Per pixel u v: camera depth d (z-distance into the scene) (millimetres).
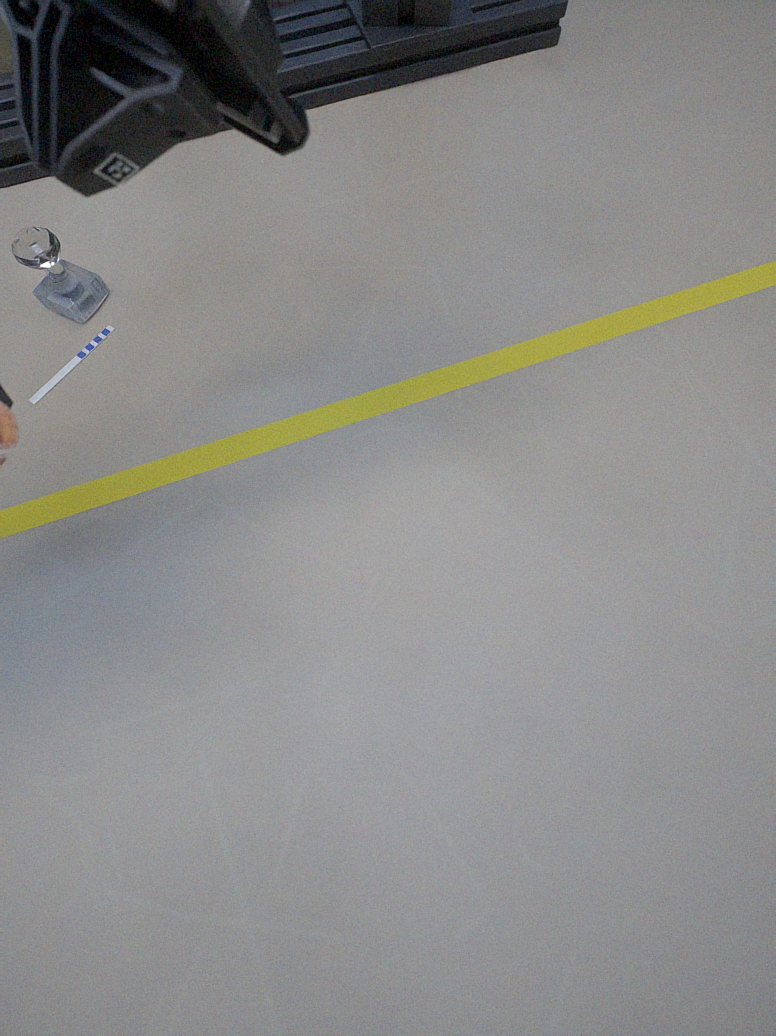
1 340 451
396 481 403
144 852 325
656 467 403
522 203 492
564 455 408
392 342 444
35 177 509
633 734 342
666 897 313
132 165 199
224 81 194
